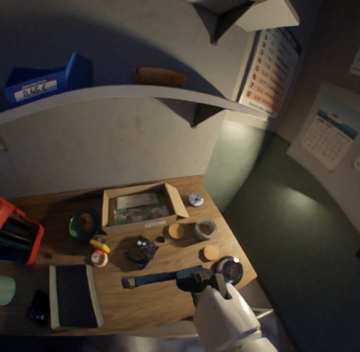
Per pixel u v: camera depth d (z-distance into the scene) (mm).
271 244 883
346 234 292
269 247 900
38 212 373
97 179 513
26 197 329
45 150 294
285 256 724
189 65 325
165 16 164
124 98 336
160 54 269
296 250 638
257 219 1054
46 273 202
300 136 598
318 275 391
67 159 375
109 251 398
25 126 185
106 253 393
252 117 613
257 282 955
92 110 312
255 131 707
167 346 192
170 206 608
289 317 437
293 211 707
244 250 1209
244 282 389
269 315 299
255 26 181
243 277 408
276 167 835
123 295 285
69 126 302
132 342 177
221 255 489
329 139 406
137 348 158
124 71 271
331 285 264
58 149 328
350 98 201
